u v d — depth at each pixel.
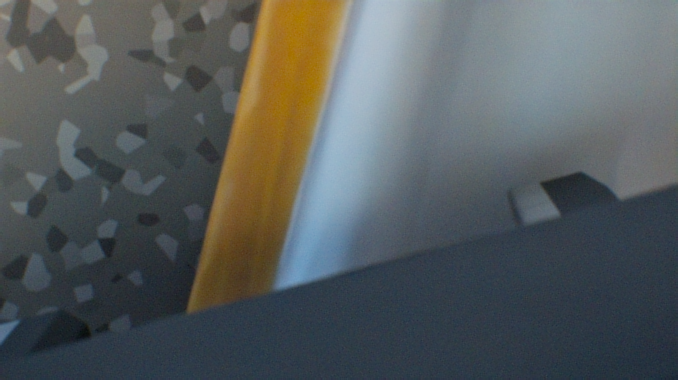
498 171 0.149
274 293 0.083
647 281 0.071
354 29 0.117
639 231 0.077
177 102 0.162
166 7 0.159
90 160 0.160
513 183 0.149
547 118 0.148
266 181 0.128
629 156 0.151
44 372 0.081
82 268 0.162
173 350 0.079
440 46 0.120
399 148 0.118
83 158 0.160
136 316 0.165
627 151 0.150
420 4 0.115
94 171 0.161
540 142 0.148
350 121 0.116
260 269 0.129
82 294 0.163
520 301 0.072
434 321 0.073
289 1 0.125
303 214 0.120
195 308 0.128
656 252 0.074
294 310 0.079
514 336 0.069
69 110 0.159
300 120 0.127
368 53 0.115
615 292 0.070
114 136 0.160
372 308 0.077
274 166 0.127
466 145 0.147
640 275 0.071
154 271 0.164
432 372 0.068
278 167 0.128
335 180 0.116
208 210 0.165
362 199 0.117
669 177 0.155
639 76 0.148
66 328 0.143
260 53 0.125
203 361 0.076
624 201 0.081
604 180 0.149
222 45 0.162
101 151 0.160
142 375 0.077
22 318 0.161
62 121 0.159
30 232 0.160
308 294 0.081
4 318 0.161
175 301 0.166
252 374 0.073
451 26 0.123
